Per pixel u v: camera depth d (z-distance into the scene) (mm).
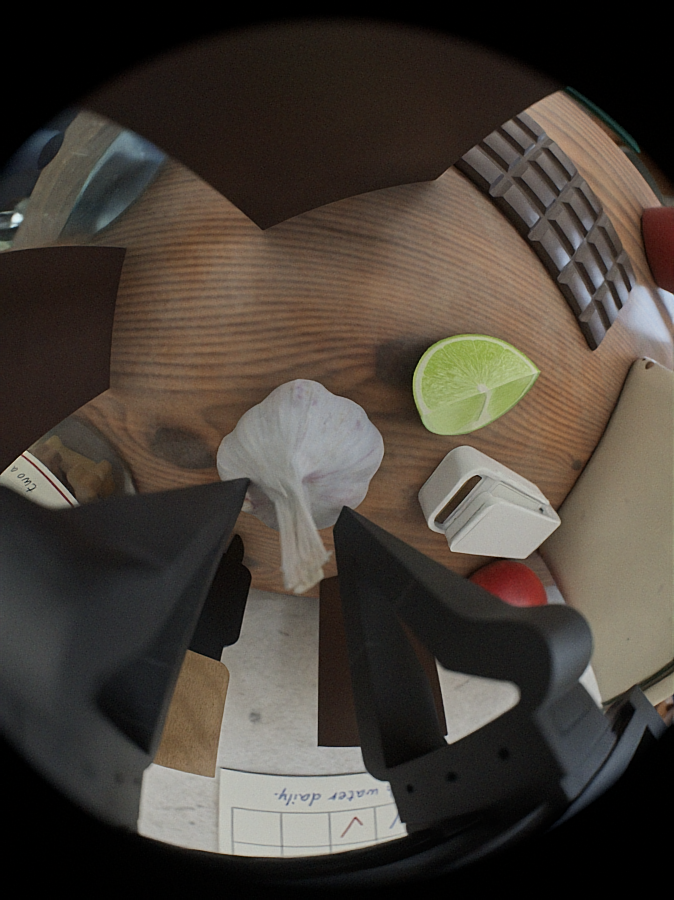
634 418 88
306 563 59
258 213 57
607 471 110
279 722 125
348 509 83
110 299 77
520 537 118
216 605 110
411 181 60
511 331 92
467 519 106
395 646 54
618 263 57
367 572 62
